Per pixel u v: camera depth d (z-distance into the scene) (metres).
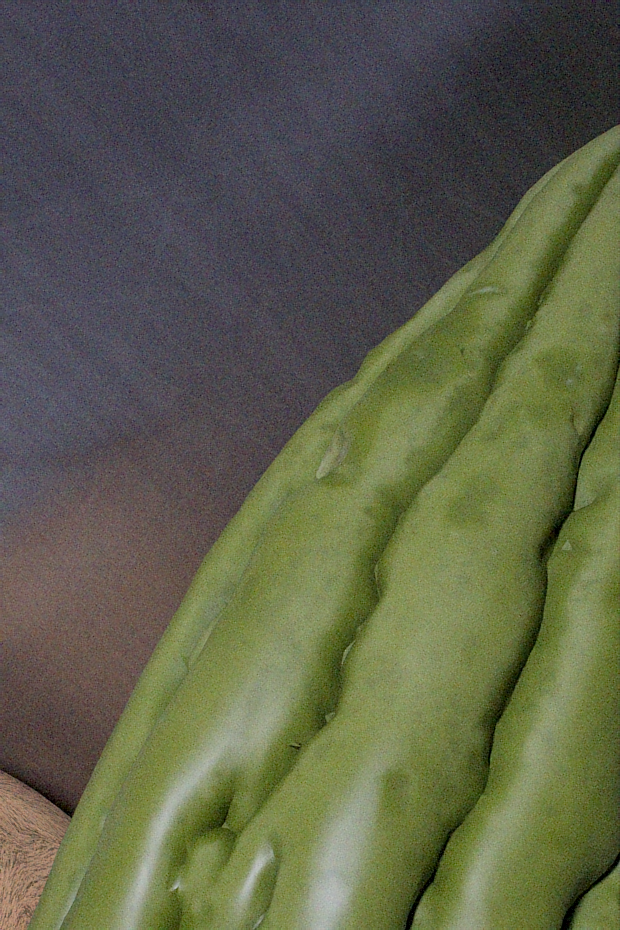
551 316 0.090
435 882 0.085
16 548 0.169
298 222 0.136
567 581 0.086
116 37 0.128
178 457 0.156
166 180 0.136
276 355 0.145
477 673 0.083
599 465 0.089
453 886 0.083
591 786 0.084
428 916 0.083
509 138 0.126
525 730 0.084
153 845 0.084
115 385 0.152
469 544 0.084
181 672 0.093
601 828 0.085
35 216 0.142
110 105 0.133
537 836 0.083
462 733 0.083
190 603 0.094
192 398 0.151
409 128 0.127
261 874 0.083
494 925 0.082
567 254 0.093
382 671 0.083
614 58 0.119
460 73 0.123
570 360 0.089
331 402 0.096
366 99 0.127
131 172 0.136
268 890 0.083
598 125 0.123
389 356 0.095
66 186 0.139
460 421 0.089
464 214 0.131
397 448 0.088
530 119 0.124
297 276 0.139
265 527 0.089
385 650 0.083
